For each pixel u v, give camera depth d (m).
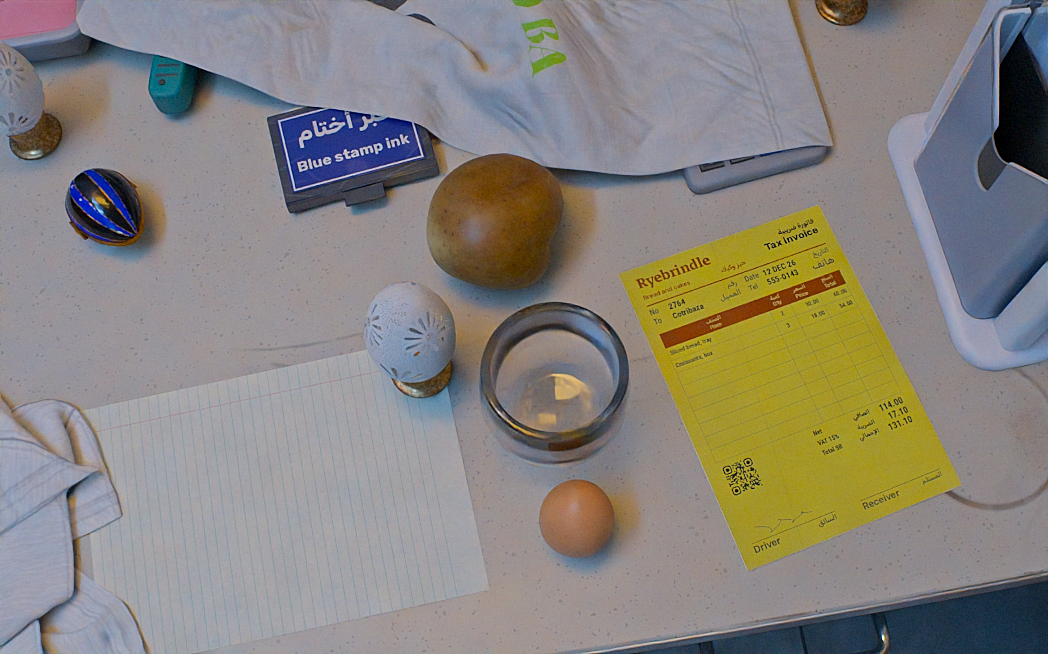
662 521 0.702
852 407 0.726
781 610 0.680
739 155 0.779
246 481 0.714
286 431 0.726
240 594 0.688
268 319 0.757
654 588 0.686
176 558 0.696
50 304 0.764
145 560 0.696
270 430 0.727
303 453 0.721
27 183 0.800
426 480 0.713
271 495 0.711
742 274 0.763
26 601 0.668
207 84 0.828
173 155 0.806
